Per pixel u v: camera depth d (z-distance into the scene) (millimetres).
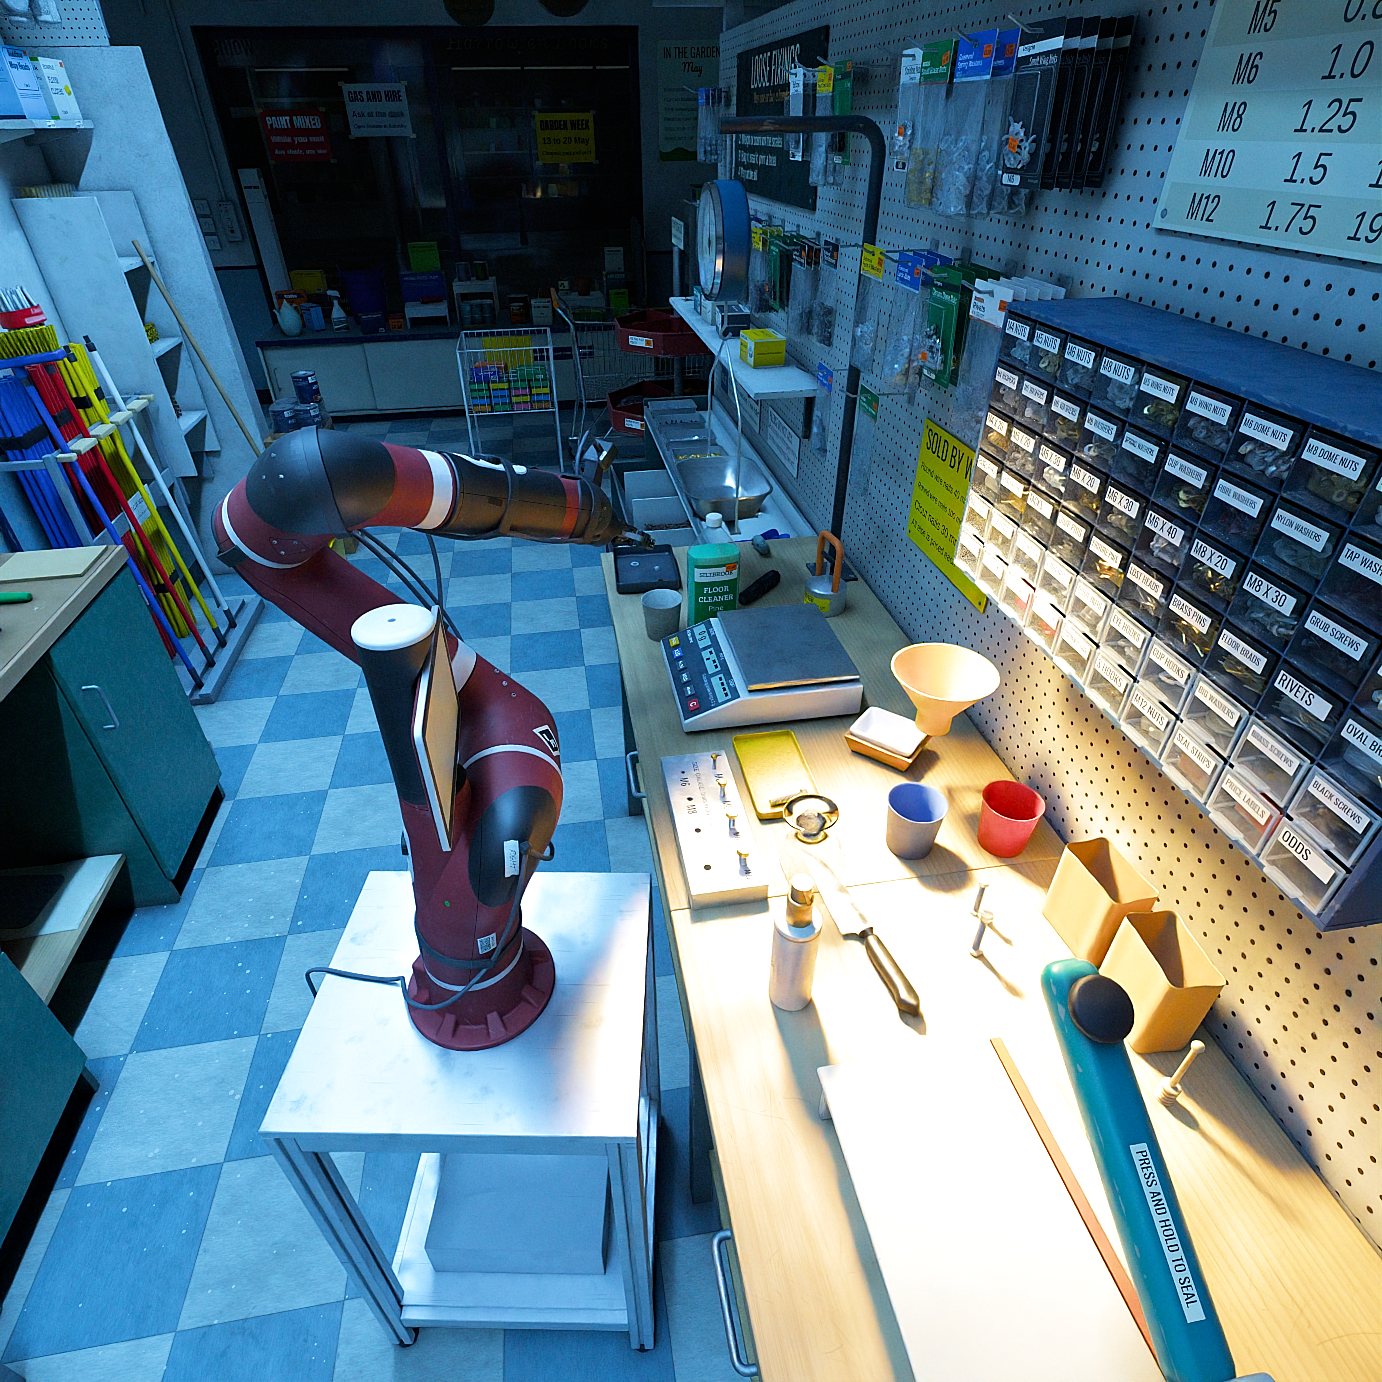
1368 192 687
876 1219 745
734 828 1215
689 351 3532
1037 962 1055
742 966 1056
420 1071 1059
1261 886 879
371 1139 1008
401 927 1250
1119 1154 662
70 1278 1552
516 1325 1383
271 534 843
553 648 3392
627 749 2405
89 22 2798
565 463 5235
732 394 3084
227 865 2416
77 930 1958
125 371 3113
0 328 2644
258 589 925
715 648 1561
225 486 3758
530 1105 1021
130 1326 1488
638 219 6224
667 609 1663
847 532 2025
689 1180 1681
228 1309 1508
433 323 6009
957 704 1177
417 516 891
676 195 6086
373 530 4407
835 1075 857
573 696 3106
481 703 1059
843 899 1134
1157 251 933
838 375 1976
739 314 2480
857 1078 854
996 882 1166
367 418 6030
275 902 2298
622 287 6259
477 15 4678
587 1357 1442
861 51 1660
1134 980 944
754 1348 739
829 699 1450
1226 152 821
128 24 5081
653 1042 1557
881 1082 850
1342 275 723
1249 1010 913
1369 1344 724
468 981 1051
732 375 1582
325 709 3057
